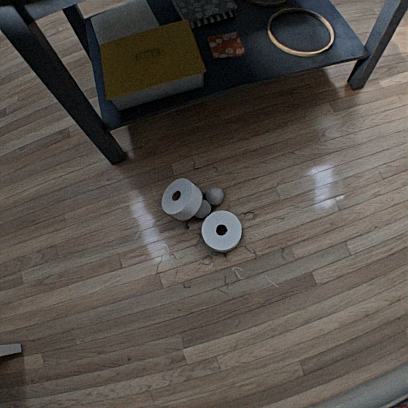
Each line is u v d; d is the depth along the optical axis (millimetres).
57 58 728
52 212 1243
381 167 1186
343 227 1134
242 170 1227
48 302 1140
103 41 1166
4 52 1556
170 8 1200
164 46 1017
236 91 1331
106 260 1170
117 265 1161
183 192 1109
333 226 1138
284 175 1208
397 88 1285
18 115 1404
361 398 871
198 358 1047
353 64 1335
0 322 1128
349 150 1216
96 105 1372
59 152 1319
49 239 1211
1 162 1337
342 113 1265
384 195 1153
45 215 1242
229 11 1147
